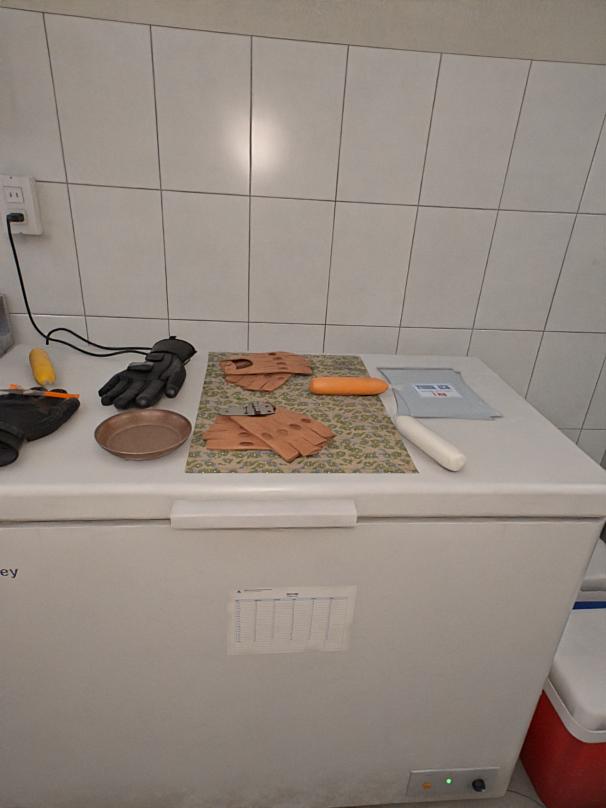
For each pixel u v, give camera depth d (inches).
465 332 54.77
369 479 30.54
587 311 55.01
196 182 46.19
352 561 32.37
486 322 54.51
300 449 31.97
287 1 41.30
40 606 31.58
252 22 41.65
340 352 54.44
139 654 34.11
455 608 34.98
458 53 43.89
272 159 45.95
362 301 52.28
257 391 40.78
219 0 40.89
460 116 45.89
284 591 32.90
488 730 41.09
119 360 44.91
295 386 42.11
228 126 44.56
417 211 49.06
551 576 34.46
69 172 45.01
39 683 34.35
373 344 54.39
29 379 40.24
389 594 33.88
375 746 40.70
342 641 35.34
